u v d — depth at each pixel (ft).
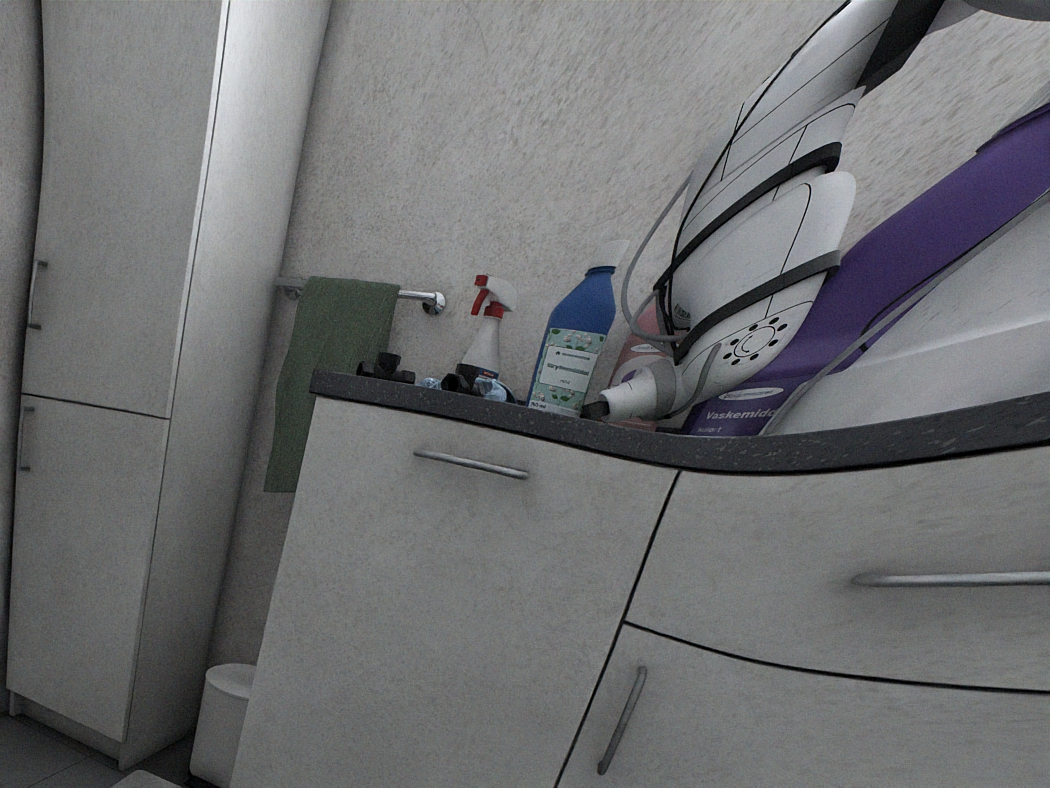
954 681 2.147
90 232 4.190
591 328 3.387
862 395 2.738
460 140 3.910
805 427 2.811
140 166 3.867
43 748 5.582
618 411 3.052
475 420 2.612
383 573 3.000
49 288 4.491
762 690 2.307
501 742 2.910
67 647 5.319
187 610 5.370
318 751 3.425
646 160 3.574
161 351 4.162
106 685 5.194
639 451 2.314
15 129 4.087
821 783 2.308
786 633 2.238
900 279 3.037
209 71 3.519
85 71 3.914
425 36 3.944
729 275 2.751
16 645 5.649
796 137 2.785
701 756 2.464
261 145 4.011
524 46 3.749
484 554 2.744
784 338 2.752
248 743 3.653
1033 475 2.033
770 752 2.344
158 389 4.248
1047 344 2.657
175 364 4.166
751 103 2.839
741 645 2.304
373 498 2.936
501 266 3.936
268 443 5.149
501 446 2.591
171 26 3.589
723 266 2.764
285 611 3.317
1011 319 2.687
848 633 2.182
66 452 4.796
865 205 3.359
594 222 3.678
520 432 2.556
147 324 4.162
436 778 3.119
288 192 4.425
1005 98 3.270
